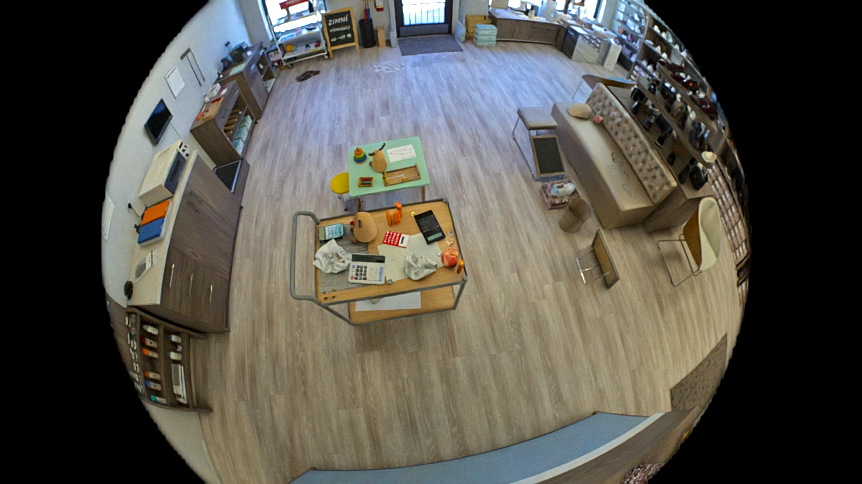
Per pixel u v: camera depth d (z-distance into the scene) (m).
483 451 1.563
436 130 2.868
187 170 1.582
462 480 1.121
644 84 1.894
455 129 2.872
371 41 3.787
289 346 1.904
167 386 1.304
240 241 2.315
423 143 2.779
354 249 1.374
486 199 2.455
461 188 2.512
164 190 1.389
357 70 3.531
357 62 3.653
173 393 1.345
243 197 2.548
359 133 2.879
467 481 1.096
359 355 1.884
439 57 3.645
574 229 2.221
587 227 2.315
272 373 1.804
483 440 1.600
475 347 1.899
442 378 1.808
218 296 1.858
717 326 1.750
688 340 1.762
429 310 1.830
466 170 2.607
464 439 1.609
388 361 1.866
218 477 1.269
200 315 1.581
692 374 1.578
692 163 1.824
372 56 3.724
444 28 3.975
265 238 2.323
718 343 1.643
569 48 3.665
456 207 2.421
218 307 1.828
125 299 1.095
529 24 3.598
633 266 2.130
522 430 1.615
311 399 1.732
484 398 1.735
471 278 2.132
